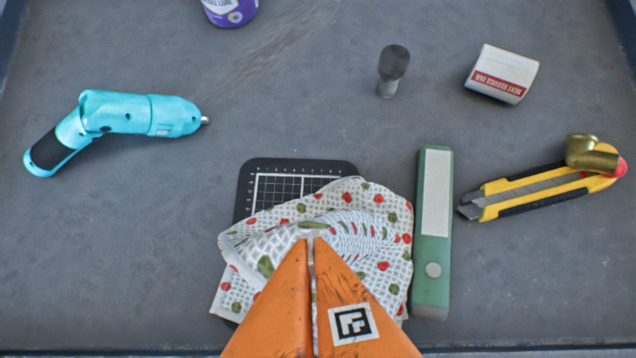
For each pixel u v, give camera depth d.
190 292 0.362
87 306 0.365
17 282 0.378
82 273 0.377
